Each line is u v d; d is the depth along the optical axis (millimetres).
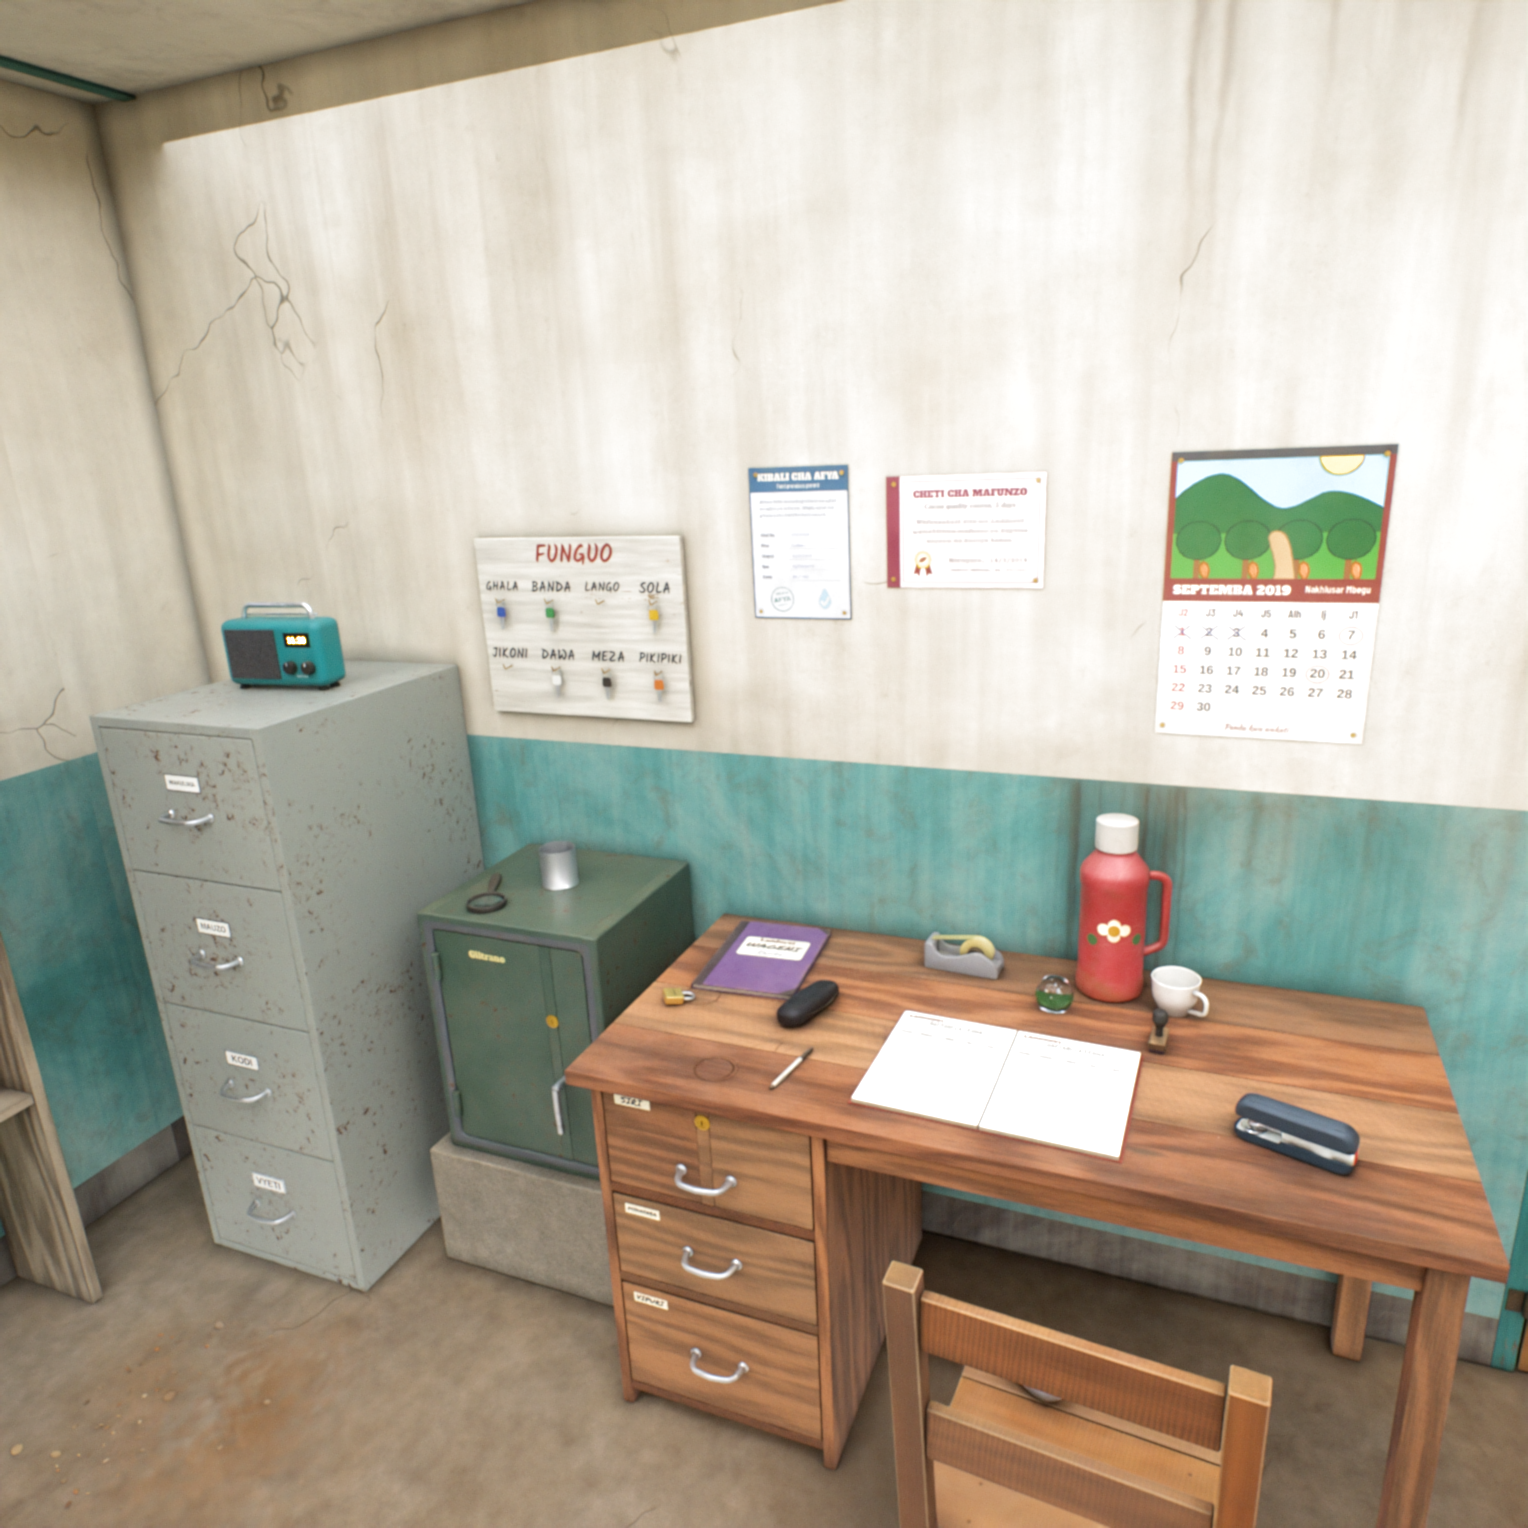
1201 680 1932
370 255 2332
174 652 2791
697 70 1961
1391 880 1910
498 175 2167
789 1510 1885
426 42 2143
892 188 1893
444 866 2570
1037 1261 2419
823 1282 1832
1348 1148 1508
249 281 2473
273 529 2661
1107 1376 1114
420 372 2370
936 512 2026
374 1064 2395
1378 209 1640
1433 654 1783
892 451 2026
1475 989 1909
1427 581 1756
